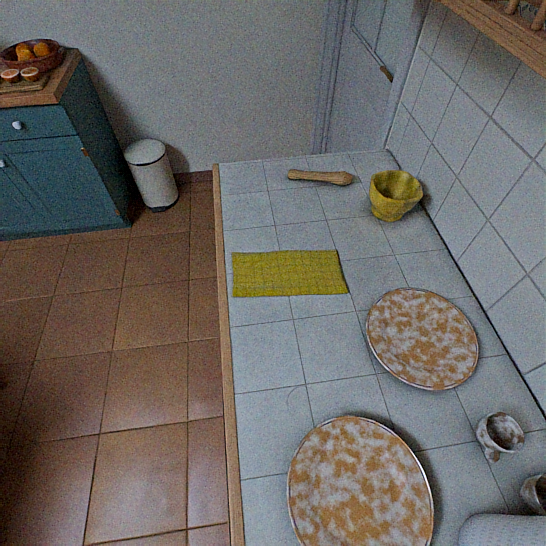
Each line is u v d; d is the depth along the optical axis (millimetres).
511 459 567
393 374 635
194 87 1879
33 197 1781
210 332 1702
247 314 739
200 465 1348
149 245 2053
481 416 609
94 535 1214
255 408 621
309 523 494
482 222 715
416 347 684
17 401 1500
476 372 658
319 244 859
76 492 1294
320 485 533
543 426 598
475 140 707
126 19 1578
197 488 1301
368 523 504
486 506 528
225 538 1209
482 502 531
